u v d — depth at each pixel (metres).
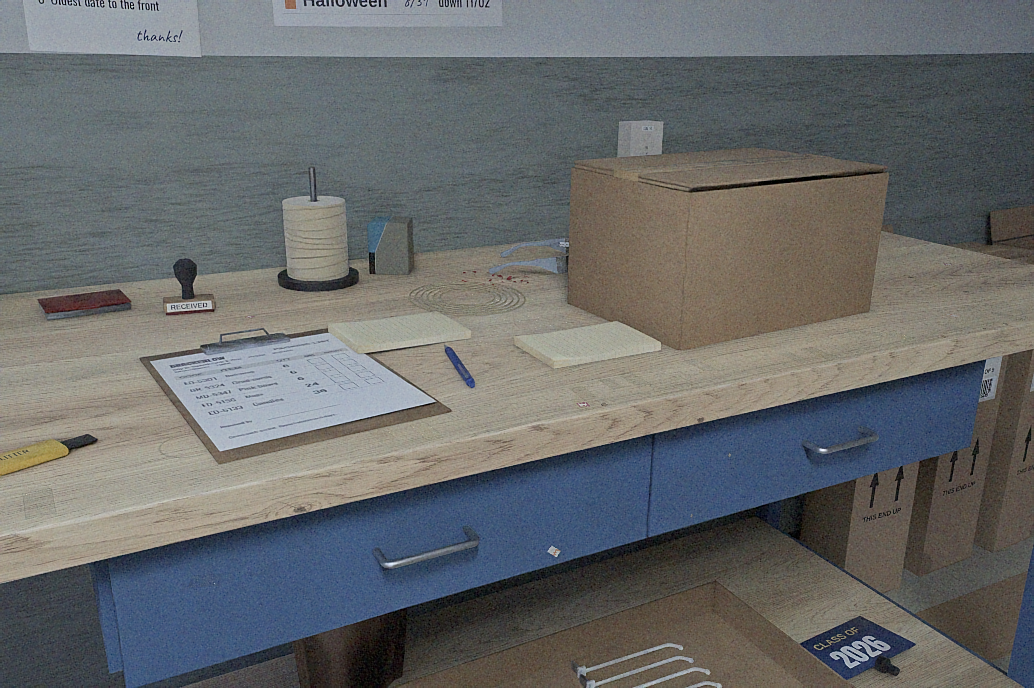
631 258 1.173
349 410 0.922
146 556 0.797
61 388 0.983
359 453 0.840
